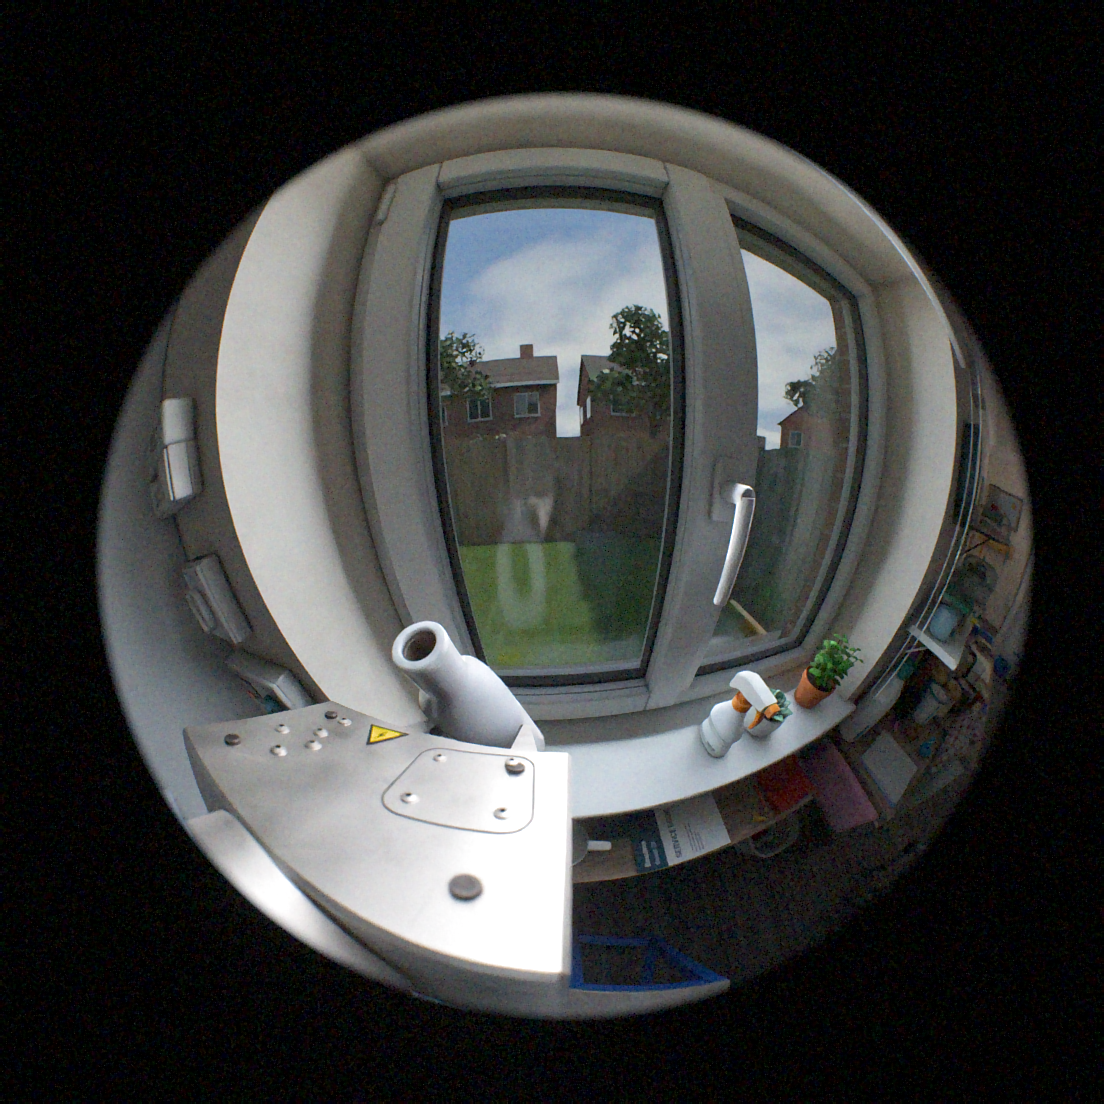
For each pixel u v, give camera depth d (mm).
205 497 64
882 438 206
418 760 56
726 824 274
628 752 350
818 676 341
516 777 57
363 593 237
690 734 363
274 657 133
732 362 172
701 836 263
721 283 131
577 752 357
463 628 319
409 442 196
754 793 318
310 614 154
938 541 129
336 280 90
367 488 229
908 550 193
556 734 392
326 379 144
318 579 169
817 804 487
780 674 440
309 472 152
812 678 343
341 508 203
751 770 263
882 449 215
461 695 122
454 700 119
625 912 331
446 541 277
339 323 128
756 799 302
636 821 328
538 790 51
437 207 81
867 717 264
